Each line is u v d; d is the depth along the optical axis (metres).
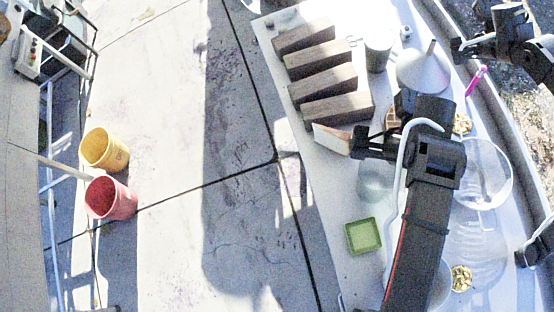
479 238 0.663
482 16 0.403
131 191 2.011
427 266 0.319
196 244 1.873
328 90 0.782
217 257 1.819
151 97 2.122
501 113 0.619
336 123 0.803
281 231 1.710
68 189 2.308
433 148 0.316
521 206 0.626
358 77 0.748
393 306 0.331
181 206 1.934
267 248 1.726
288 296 1.660
